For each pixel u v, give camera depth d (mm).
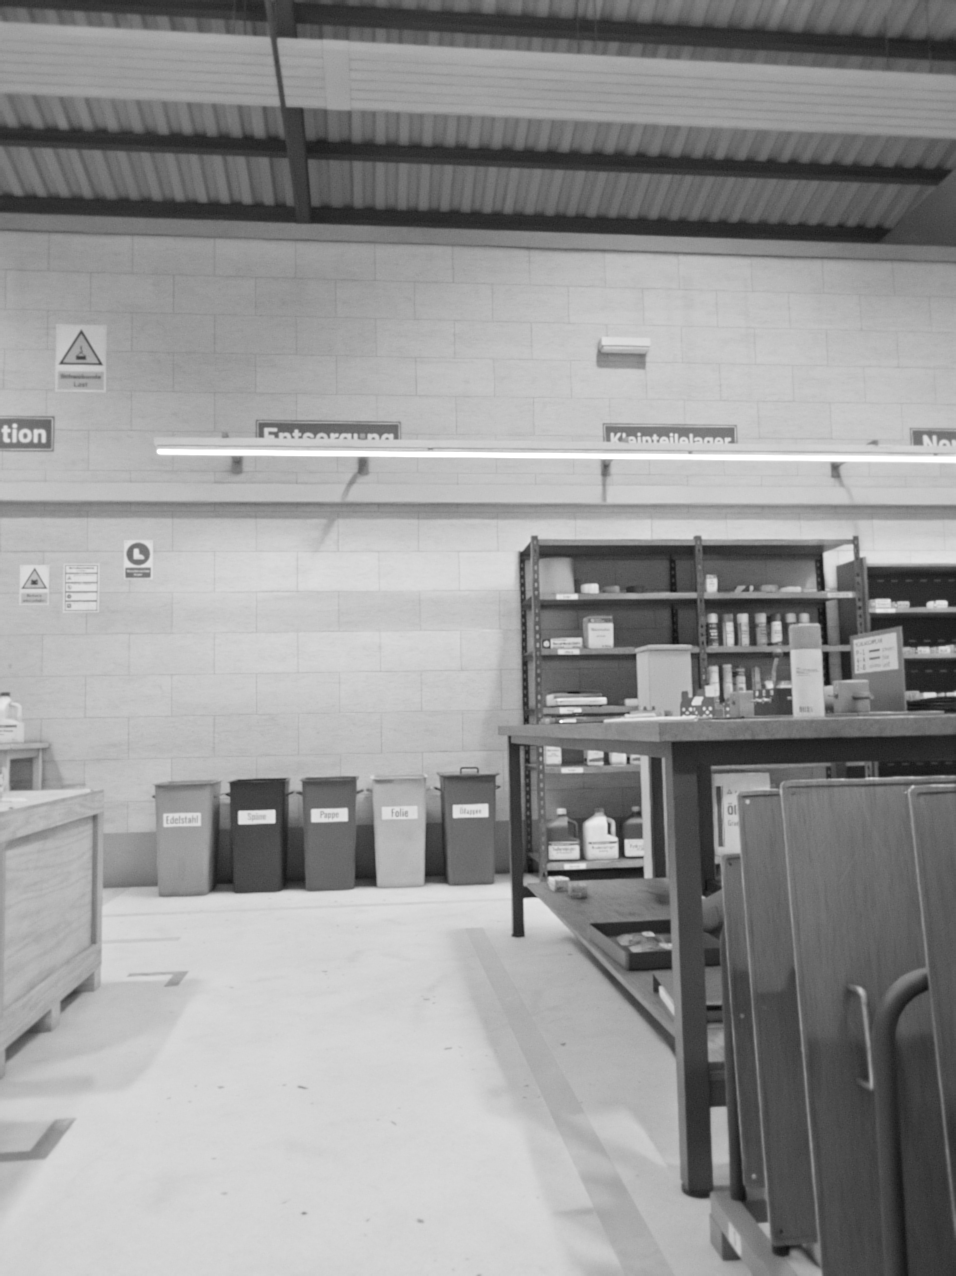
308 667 5833
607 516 6117
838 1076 1282
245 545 5856
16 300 5835
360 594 5905
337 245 6080
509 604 6000
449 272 6144
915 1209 1263
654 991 2370
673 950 1877
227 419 5910
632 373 6217
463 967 3575
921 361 6443
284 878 5487
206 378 5918
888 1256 1123
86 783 5637
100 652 5710
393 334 6069
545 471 6098
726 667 5665
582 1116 2190
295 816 5749
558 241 6220
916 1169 1272
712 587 5682
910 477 6363
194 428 5884
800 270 6406
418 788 5435
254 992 3293
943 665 6267
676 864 1856
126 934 4294
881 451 5803
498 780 5897
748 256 6375
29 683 5651
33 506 5741
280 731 5782
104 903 5094
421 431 6035
